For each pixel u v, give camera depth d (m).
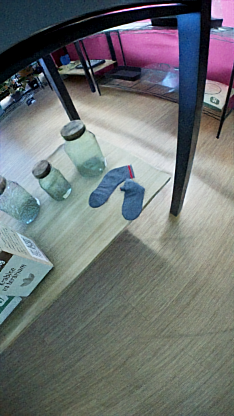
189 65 0.201
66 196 0.635
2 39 0.051
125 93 1.320
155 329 0.570
